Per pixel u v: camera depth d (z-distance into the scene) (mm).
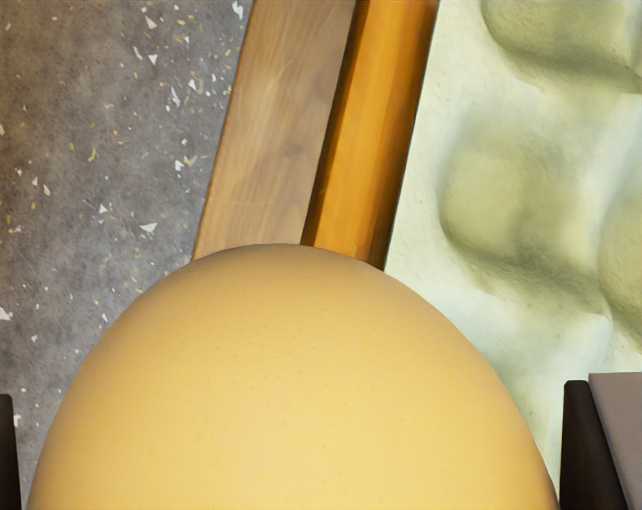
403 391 100
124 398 104
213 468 96
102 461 102
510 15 425
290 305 105
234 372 101
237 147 1058
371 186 414
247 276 110
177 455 98
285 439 97
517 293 396
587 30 415
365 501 95
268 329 103
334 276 110
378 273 115
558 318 384
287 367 100
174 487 97
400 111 418
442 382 103
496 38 420
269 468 96
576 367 389
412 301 112
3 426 115
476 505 98
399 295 111
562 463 118
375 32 419
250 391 99
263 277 110
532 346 393
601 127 393
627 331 404
